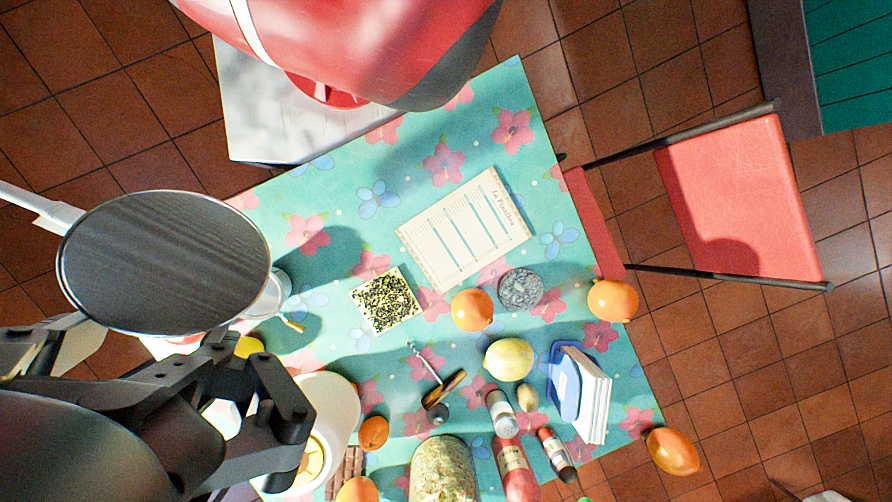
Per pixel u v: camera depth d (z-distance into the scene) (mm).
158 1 1096
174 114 1155
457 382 589
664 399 1534
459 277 567
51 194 1174
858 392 1600
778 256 580
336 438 465
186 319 149
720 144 565
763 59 1253
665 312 1452
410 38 234
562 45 1213
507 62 512
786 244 561
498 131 530
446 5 214
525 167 544
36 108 1125
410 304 564
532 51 1208
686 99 1287
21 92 1115
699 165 610
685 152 619
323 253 543
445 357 598
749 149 535
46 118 1132
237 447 100
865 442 1655
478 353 601
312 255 543
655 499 1631
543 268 581
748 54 1275
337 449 465
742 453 1618
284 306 555
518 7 1178
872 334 1547
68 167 1163
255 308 517
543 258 577
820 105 1170
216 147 1183
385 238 547
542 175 549
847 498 1710
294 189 521
